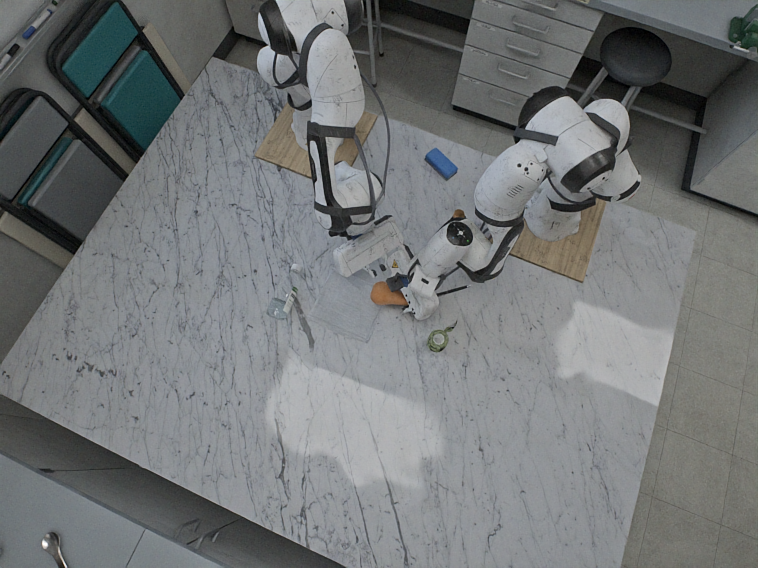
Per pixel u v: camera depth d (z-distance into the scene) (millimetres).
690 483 2041
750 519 1994
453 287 1450
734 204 2377
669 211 2485
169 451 1284
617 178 1117
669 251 1499
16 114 1666
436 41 2631
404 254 1314
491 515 1241
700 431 2115
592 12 1807
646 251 1498
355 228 1237
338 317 1410
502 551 1213
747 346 2248
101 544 1125
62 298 1424
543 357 1382
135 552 1120
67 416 1310
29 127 1680
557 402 1340
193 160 1589
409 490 1260
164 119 2222
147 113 2121
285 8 928
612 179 1118
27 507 1148
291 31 937
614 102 924
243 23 2611
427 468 1278
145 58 2019
